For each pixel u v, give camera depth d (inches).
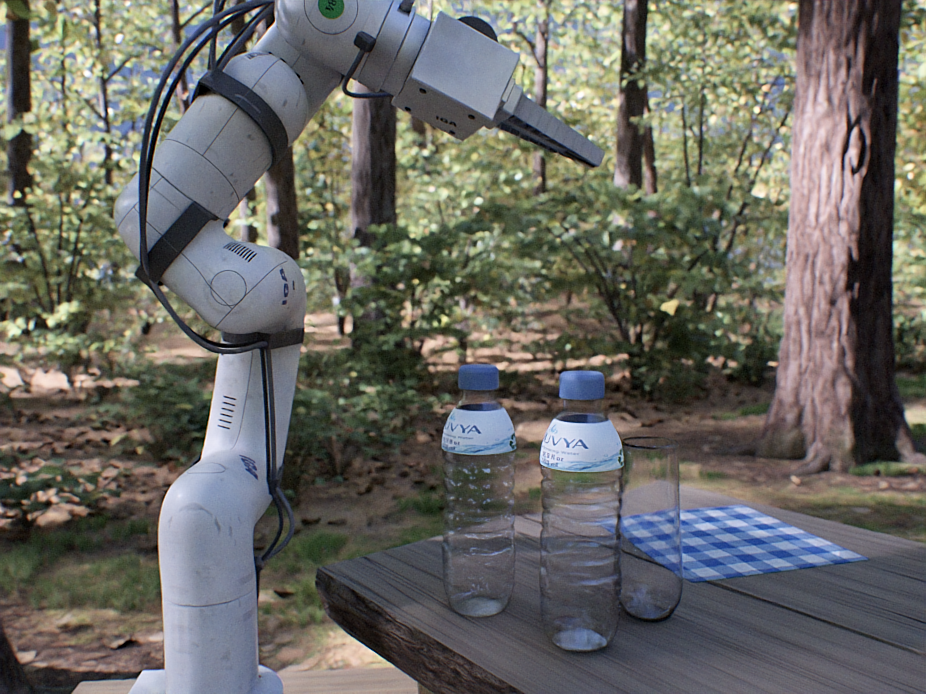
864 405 180.08
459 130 28.52
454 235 286.05
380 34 25.36
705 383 321.86
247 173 26.04
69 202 1614.25
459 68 25.66
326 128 1298.78
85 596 106.19
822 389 180.24
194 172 25.21
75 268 350.62
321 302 566.29
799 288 184.54
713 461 184.66
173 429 186.24
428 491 157.21
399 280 289.20
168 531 26.19
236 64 25.10
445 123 28.41
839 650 23.57
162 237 25.31
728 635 24.62
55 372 326.07
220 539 26.24
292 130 26.25
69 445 200.75
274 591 105.02
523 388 296.61
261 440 31.03
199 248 25.69
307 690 34.19
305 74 28.36
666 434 217.71
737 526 35.42
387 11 25.44
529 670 22.46
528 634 24.76
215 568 26.29
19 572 114.49
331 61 26.09
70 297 342.13
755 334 410.99
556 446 22.96
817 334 181.60
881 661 22.88
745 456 189.28
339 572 30.15
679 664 22.77
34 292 337.25
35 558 116.85
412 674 26.15
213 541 26.14
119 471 153.82
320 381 237.11
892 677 21.95
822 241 179.87
